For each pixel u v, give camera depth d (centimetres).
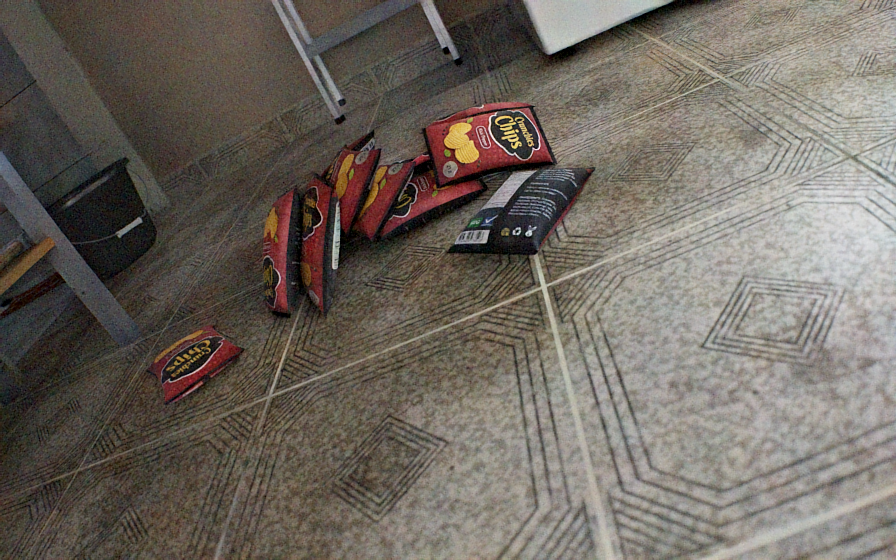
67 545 60.3
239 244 123.3
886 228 45.1
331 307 79.2
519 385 50.8
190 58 179.7
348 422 57.1
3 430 100.9
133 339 104.6
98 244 150.2
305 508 49.7
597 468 40.3
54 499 70.3
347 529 45.6
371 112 171.3
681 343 46.1
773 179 57.9
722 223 56.1
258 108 188.6
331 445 55.3
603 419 43.6
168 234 167.4
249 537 49.4
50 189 199.2
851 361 37.2
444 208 85.3
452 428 50.1
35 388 111.7
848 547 28.1
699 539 32.7
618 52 115.0
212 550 50.0
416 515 43.9
